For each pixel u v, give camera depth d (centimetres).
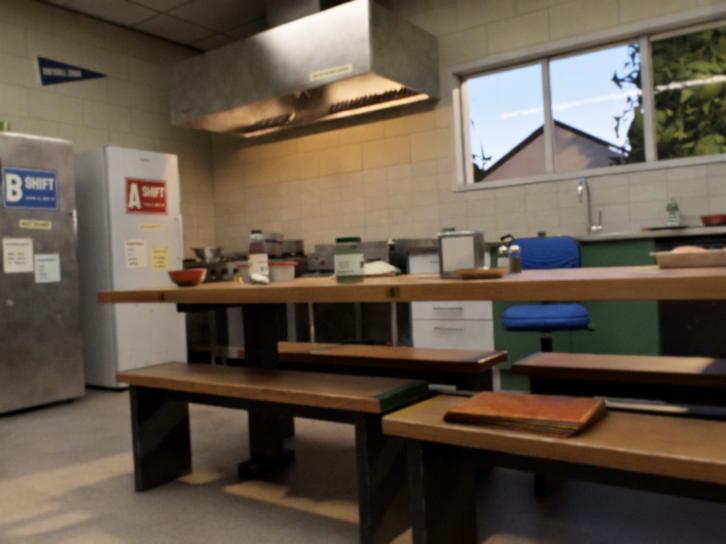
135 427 235.2
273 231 558.2
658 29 380.4
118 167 440.2
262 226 565.6
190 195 577.2
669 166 373.5
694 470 108.5
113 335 439.3
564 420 127.2
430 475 147.8
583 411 133.6
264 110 555.9
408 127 476.6
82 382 411.9
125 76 524.6
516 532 185.5
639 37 389.5
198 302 210.2
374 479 177.6
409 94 463.9
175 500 225.3
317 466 257.0
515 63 437.8
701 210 365.5
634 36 391.6
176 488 238.0
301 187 538.2
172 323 473.5
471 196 449.0
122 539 193.3
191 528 199.9
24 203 384.7
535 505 204.9
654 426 129.6
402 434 146.4
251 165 571.1
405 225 480.8
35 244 389.6
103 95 507.1
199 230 584.4
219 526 200.6
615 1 388.7
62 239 404.4
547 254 335.0
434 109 463.9
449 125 455.6
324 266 441.2
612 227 394.6
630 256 332.4
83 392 412.2
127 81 526.3
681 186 371.2
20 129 450.7
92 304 451.0
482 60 439.4
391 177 486.5
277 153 552.8
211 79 464.6
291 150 543.5
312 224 532.7
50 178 399.0
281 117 540.8
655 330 326.4
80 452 292.3
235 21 528.6
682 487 121.2
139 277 451.2
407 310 482.4
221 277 492.3
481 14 439.9
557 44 409.1
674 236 337.1
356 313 509.6
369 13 386.5
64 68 479.6
